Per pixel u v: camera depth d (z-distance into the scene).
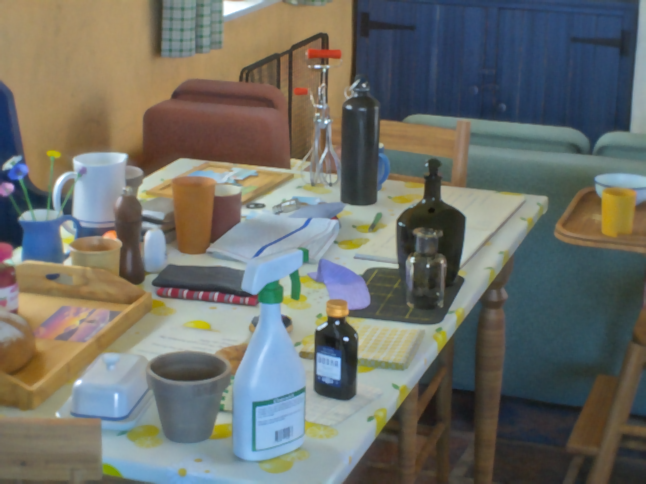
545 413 4.070
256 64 4.862
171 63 4.538
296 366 1.994
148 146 3.969
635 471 3.743
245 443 1.979
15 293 2.447
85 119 4.052
